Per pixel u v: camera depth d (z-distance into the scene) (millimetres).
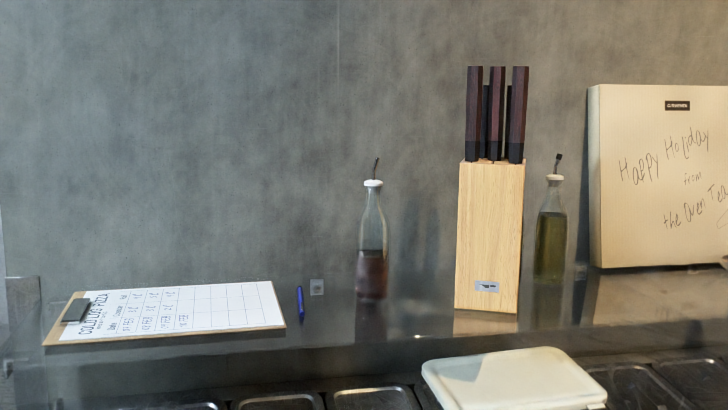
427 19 1180
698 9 1291
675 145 1265
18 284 1108
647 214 1255
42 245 1107
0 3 1030
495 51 1217
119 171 1112
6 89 1054
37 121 1072
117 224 1127
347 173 1198
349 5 1146
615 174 1239
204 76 1115
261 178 1166
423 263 1261
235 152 1148
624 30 1266
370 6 1154
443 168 1236
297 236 1199
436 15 1182
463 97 1220
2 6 1032
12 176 1078
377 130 1196
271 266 1198
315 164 1182
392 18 1166
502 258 992
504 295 1000
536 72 1242
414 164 1222
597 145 1240
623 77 1283
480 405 1032
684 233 1273
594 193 1254
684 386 1265
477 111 984
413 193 1232
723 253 1293
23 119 1067
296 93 1153
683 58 1303
